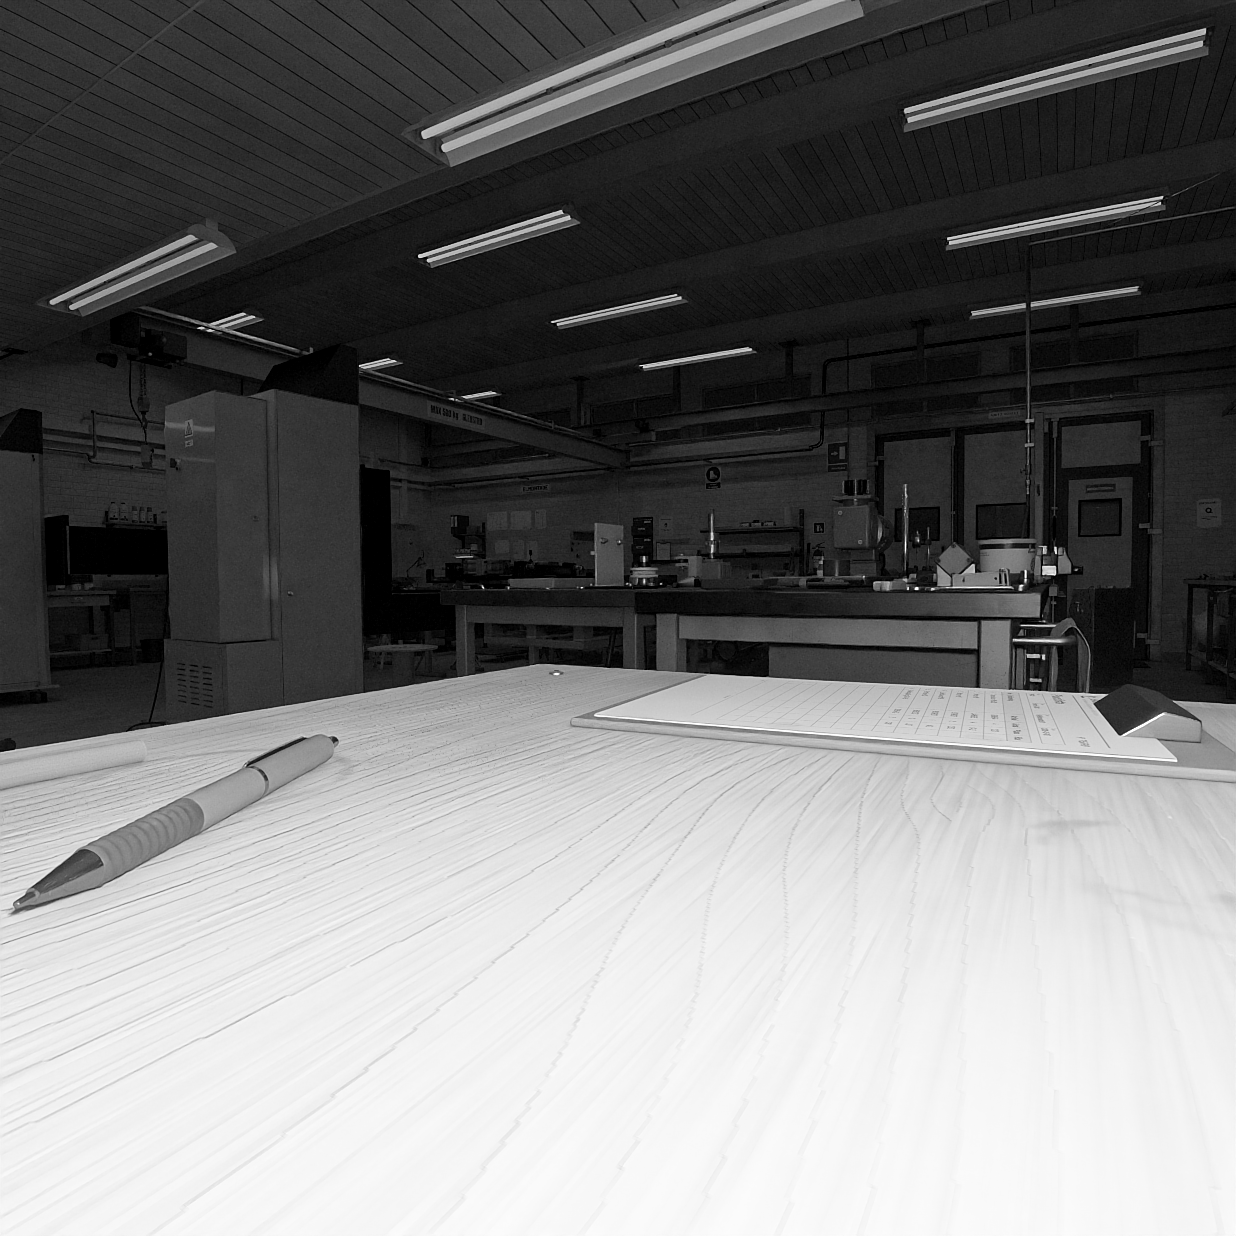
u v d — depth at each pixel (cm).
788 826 19.2
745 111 478.1
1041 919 13.6
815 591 139.4
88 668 821.4
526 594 191.6
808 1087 9.2
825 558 991.6
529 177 566.3
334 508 434.5
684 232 663.2
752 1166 7.9
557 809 20.8
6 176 298.5
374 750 28.2
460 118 257.2
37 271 393.4
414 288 785.5
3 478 563.7
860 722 30.4
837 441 976.9
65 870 14.2
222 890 15.2
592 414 1176.0
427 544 1338.3
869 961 12.3
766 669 629.6
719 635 152.4
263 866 16.6
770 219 638.6
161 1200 7.4
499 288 789.3
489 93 243.7
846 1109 8.8
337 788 23.0
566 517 1197.2
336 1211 7.3
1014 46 398.5
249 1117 8.6
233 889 15.3
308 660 422.9
